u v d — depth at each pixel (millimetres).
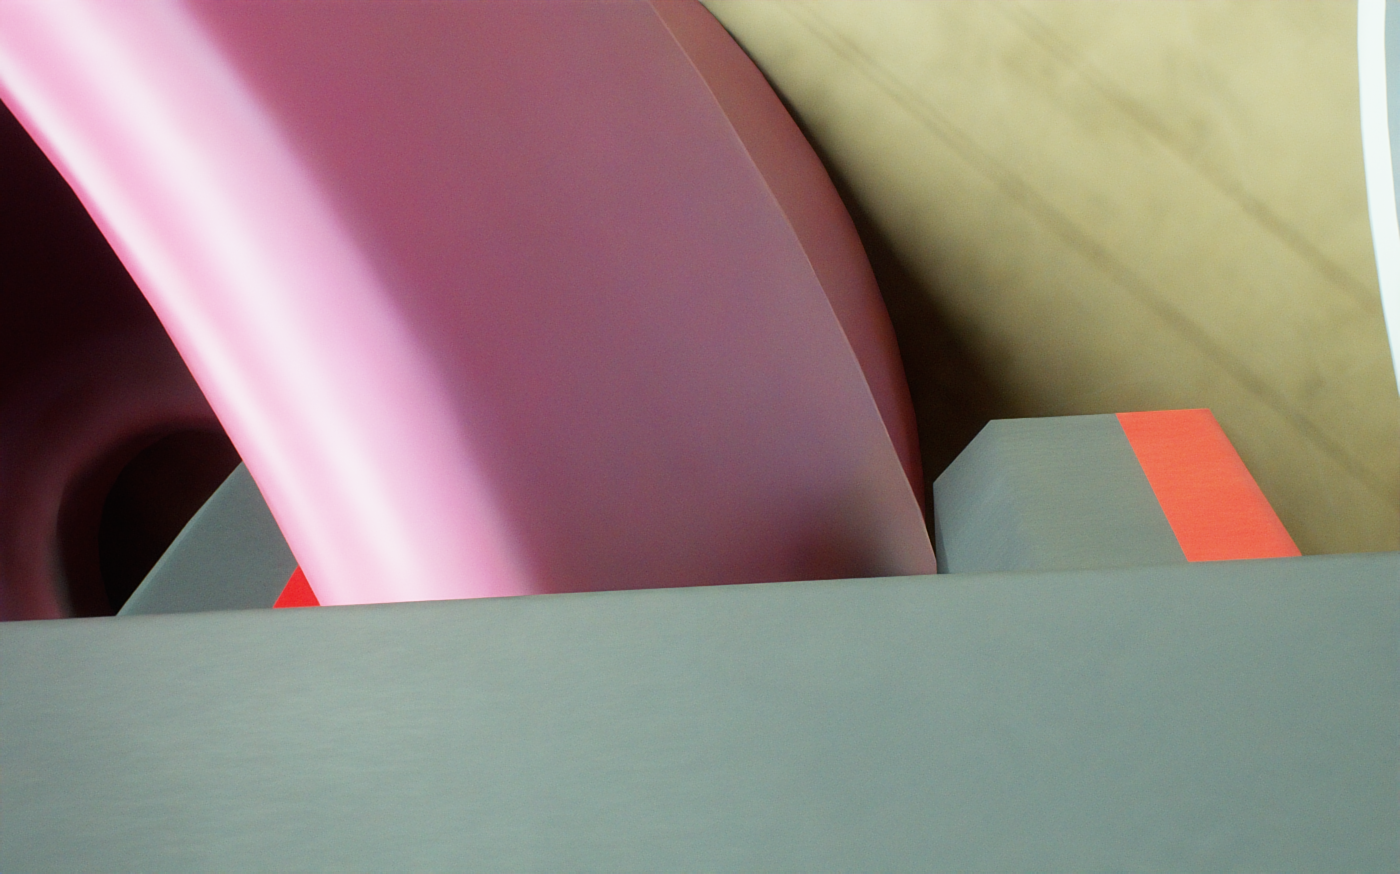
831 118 212
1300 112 204
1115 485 101
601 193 102
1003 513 100
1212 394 209
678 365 101
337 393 86
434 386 87
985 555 98
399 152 92
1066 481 102
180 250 86
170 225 86
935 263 212
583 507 91
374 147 91
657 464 97
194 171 85
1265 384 208
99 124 86
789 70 212
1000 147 209
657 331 101
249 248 85
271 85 88
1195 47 205
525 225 96
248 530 102
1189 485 100
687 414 100
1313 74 203
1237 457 104
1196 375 209
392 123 92
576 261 98
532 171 99
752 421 105
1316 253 205
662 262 104
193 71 86
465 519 86
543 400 92
